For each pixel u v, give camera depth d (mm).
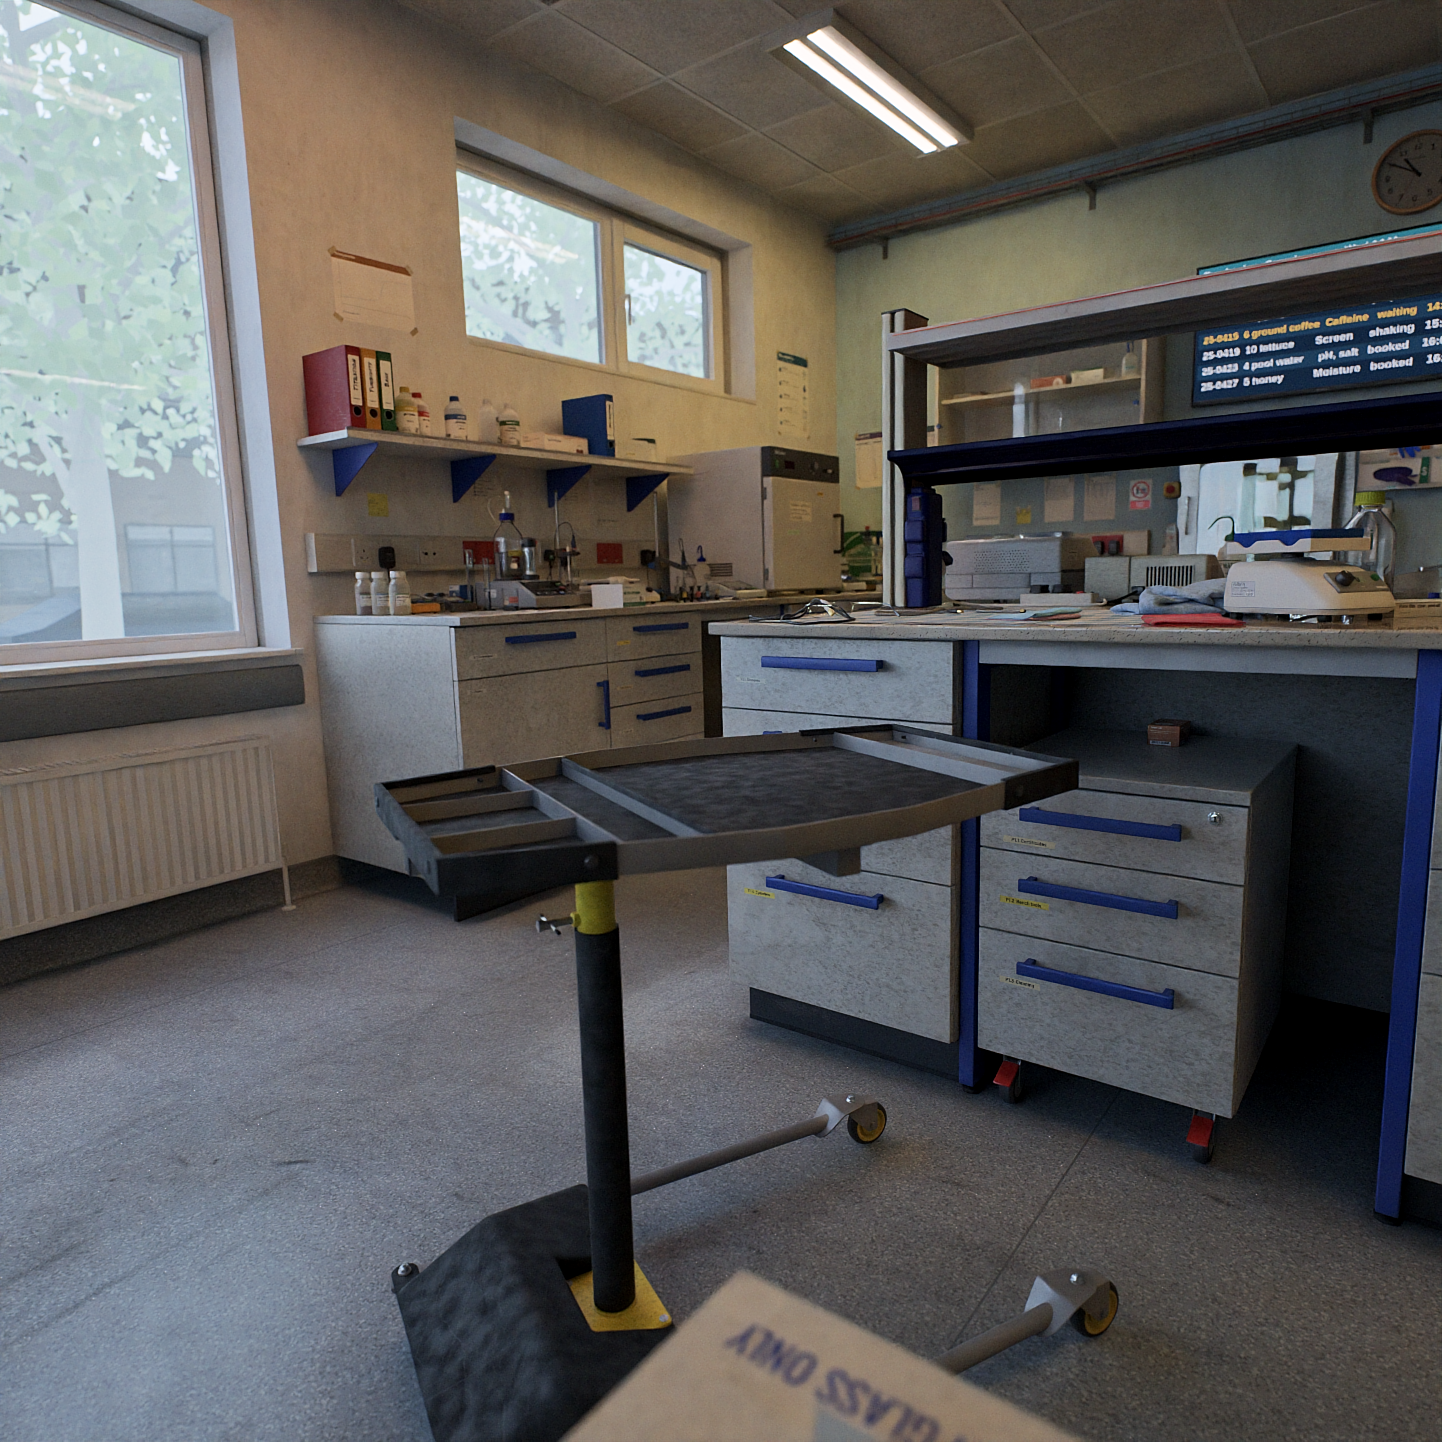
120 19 2750
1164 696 2012
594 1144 1163
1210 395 4365
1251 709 1919
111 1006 2353
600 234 4286
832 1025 2071
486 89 3518
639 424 4277
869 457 5486
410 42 3263
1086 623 1596
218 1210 1571
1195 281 1927
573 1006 2289
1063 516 4886
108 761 2567
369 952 2658
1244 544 1631
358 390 2924
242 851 2872
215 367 3026
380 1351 1273
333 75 3058
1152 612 1766
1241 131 4218
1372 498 1962
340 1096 1912
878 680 1809
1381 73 3864
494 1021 2221
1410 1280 1353
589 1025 1140
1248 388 4272
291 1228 1522
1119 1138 1706
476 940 2727
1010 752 1318
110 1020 2277
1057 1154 1664
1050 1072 1935
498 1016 2246
